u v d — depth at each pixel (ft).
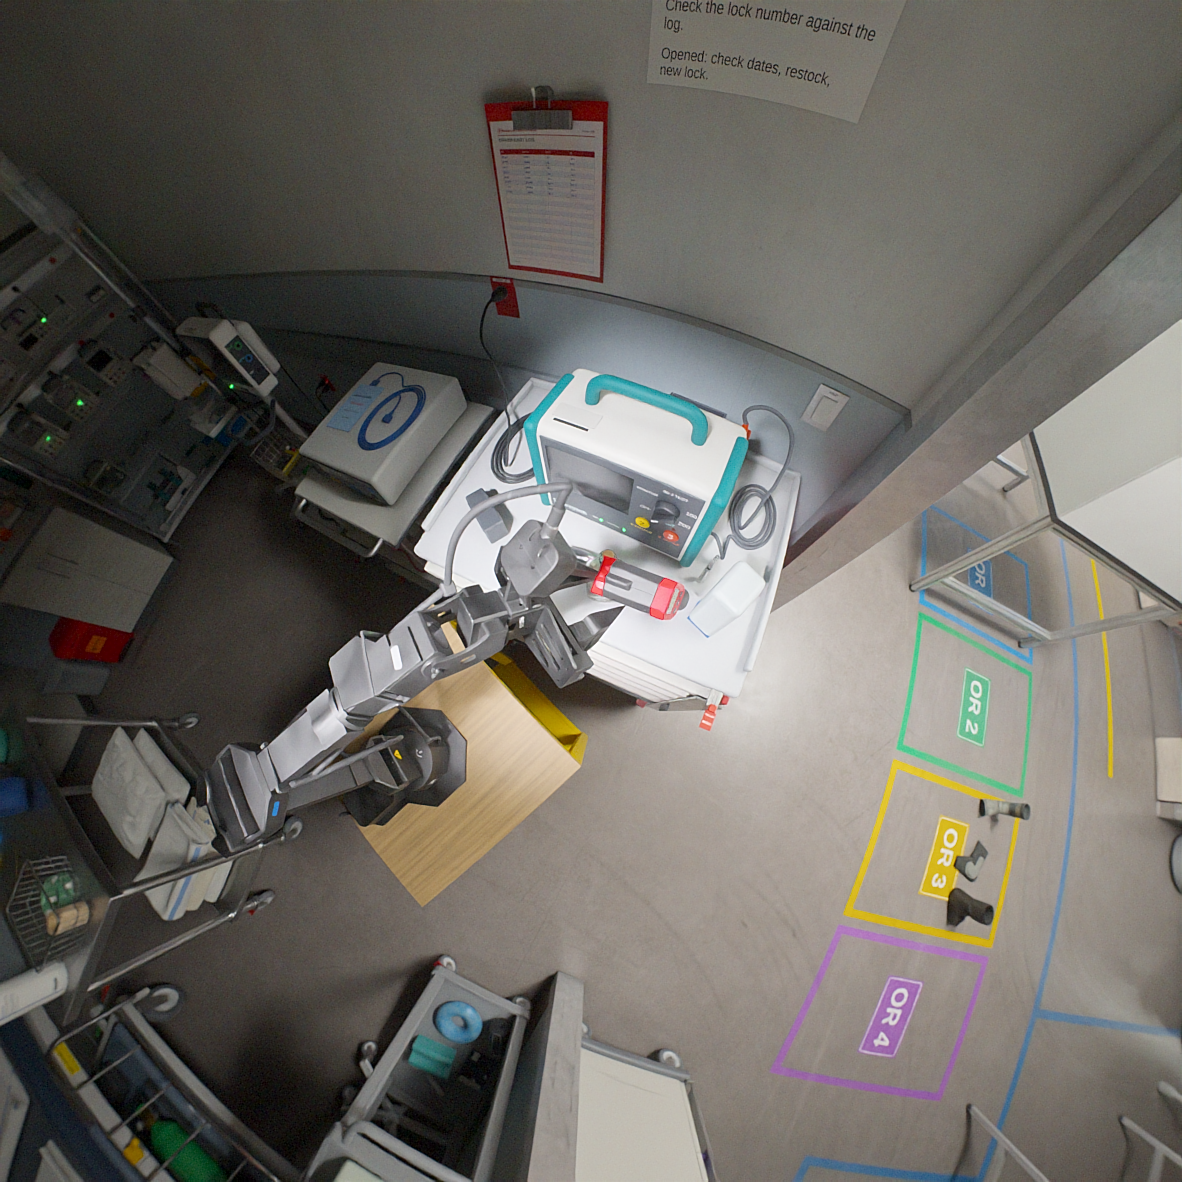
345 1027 3.229
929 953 3.458
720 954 3.791
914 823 4.266
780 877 4.165
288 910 3.855
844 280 1.454
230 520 6.358
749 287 1.761
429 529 2.488
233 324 2.421
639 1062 2.821
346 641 5.449
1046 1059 2.404
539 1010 3.446
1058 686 4.836
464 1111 2.593
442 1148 2.566
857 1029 3.140
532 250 1.982
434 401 2.988
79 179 1.914
